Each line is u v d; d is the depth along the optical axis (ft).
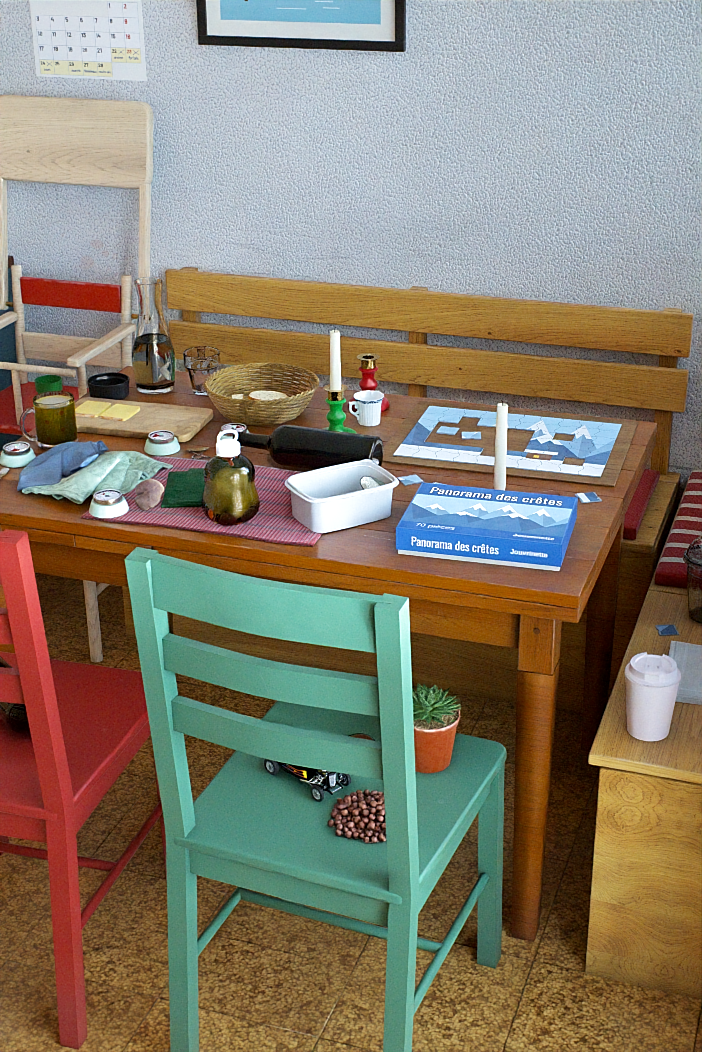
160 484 8.756
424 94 11.094
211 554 8.402
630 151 10.767
